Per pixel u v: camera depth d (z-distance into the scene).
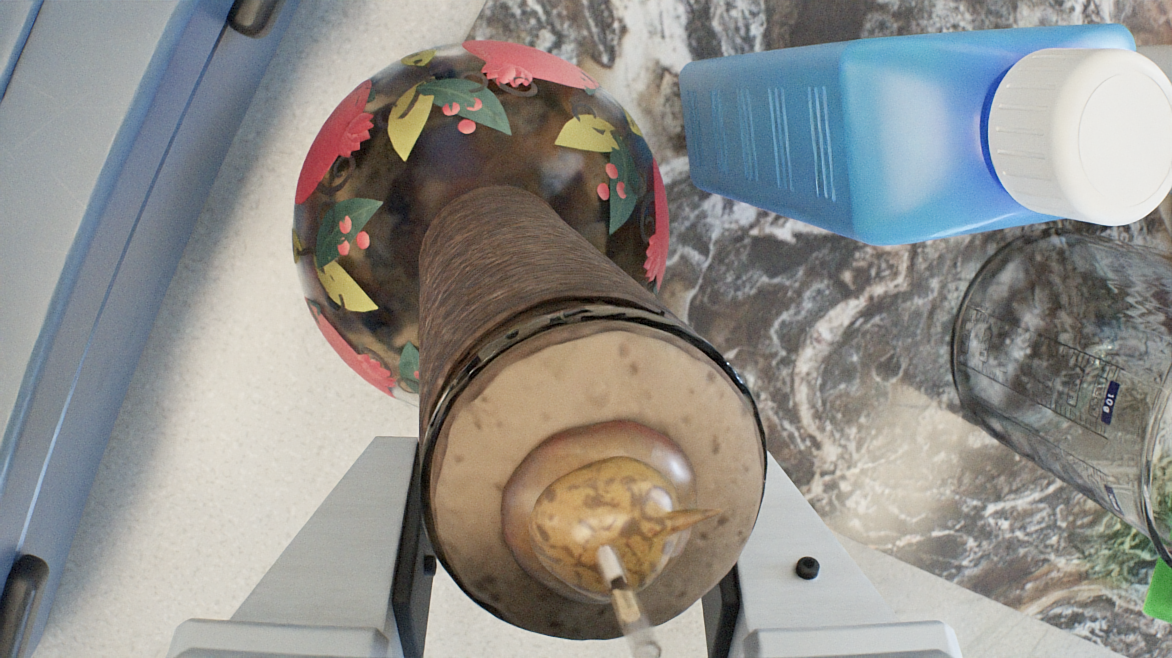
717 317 0.334
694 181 0.307
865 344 0.347
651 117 0.313
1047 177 0.159
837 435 0.354
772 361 0.342
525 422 0.081
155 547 0.318
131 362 0.282
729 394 0.086
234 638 0.089
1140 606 0.411
